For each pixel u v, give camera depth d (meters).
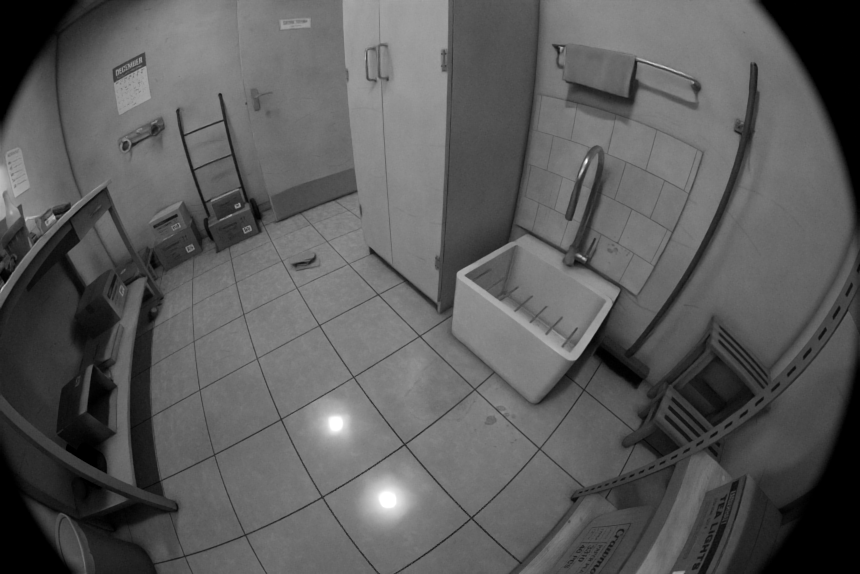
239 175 1.671
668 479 0.532
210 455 0.671
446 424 0.838
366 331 1.145
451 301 1.223
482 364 1.016
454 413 0.868
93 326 0.703
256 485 0.629
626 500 0.535
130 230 1.310
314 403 0.886
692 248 0.567
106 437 0.406
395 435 0.810
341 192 2.230
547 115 0.797
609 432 0.745
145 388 0.809
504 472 0.699
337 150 1.977
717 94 0.266
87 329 0.670
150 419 0.704
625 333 0.917
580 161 0.792
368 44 0.701
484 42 0.545
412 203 0.970
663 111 0.458
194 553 0.364
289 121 1.567
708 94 0.294
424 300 1.286
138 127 0.976
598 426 0.772
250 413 0.827
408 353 1.061
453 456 0.752
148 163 1.194
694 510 0.161
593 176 0.779
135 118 0.915
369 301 1.282
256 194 2.014
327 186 2.101
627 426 0.746
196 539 0.410
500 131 0.806
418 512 0.616
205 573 0.319
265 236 1.792
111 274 0.865
